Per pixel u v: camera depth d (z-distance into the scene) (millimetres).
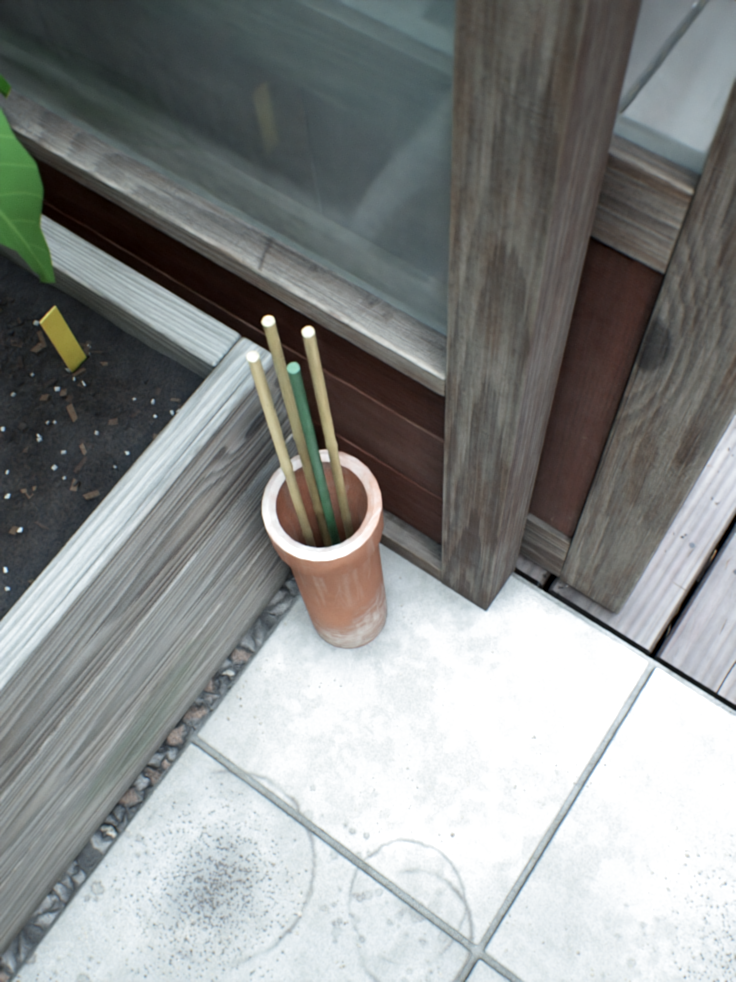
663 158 596
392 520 1223
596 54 469
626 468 893
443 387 798
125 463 905
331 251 836
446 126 671
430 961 1073
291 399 773
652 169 593
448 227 777
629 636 1199
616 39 483
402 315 808
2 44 945
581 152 533
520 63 473
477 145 539
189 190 868
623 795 1127
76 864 1130
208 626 1096
